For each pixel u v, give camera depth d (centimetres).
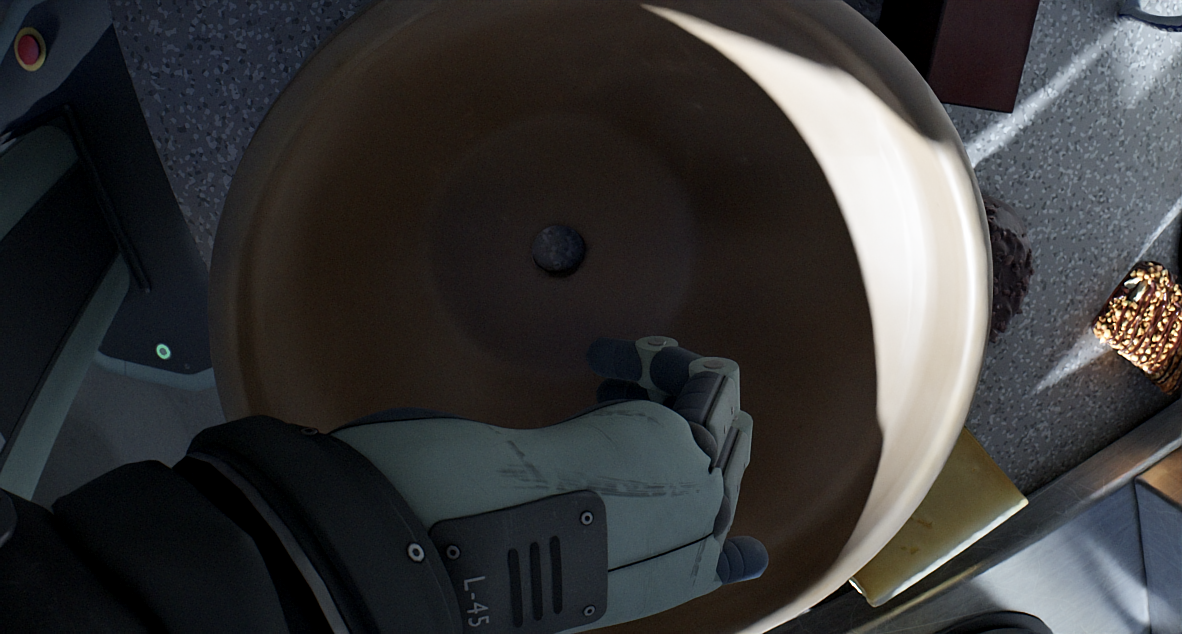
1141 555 55.8
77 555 8.3
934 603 48.5
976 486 44.1
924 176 37.1
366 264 34.9
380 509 13.4
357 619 11.5
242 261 24.9
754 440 40.6
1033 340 54.6
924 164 36.6
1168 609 54.5
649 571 18.3
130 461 102.4
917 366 39.0
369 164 33.6
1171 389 58.1
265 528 12.0
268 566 11.1
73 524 8.7
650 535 18.3
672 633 33.4
